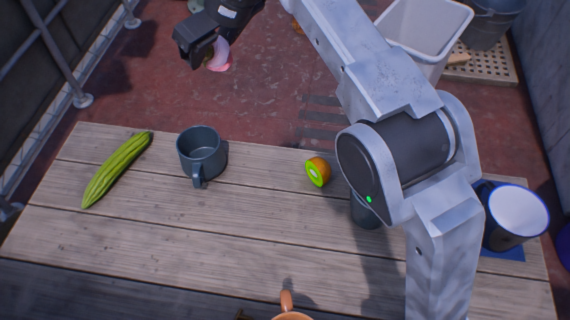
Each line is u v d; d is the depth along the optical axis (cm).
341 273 64.8
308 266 65.4
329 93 198.2
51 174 75.7
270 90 199.2
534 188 166.3
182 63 210.7
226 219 70.4
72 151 78.9
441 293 32.2
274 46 219.3
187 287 63.3
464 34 211.3
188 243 67.6
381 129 29.0
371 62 29.9
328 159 78.2
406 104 28.7
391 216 28.7
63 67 174.3
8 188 152.2
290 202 72.5
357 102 30.0
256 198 72.9
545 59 188.1
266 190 73.9
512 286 63.6
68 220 70.0
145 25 230.0
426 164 29.7
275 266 65.4
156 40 222.0
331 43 30.9
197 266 65.3
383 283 63.8
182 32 44.3
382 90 28.9
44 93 169.6
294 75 205.7
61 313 60.7
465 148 30.3
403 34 181.1
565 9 175.8
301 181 75.1
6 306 61.1
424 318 35.1
